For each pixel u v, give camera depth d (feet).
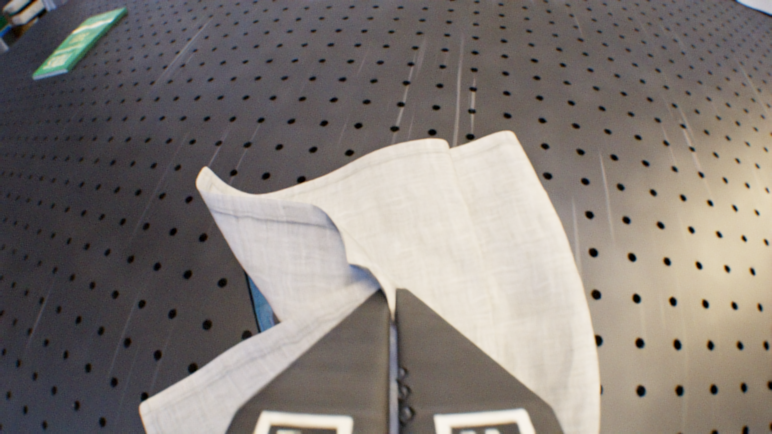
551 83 0.853
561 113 0.794
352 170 0.631
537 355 0.497
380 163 0.607
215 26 1.144
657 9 1.108
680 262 0.581
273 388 0.238
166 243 0.675
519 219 0.550
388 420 0.227
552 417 0.205
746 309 0.512
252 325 0.580
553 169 0.710
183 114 0.884
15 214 0.762
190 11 1.255
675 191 0.664
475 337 0.484
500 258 0.536
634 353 0.508
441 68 0.917
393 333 0.408
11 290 0.630
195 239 0.675
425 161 0.592
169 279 0.632
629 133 0.755
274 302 0.475
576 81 0.856
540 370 0.488
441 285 0.499
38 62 1.322
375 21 1.047
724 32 1.053
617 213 0.647
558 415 0.447
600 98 0.820
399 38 0.985
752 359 0.461
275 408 0.216
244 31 1.090
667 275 0.571
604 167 0.706
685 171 0.690
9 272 0.658
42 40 1.507
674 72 0.884
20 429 0.457
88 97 1.015
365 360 0.277
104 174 0.798
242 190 0.730
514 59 0.910
